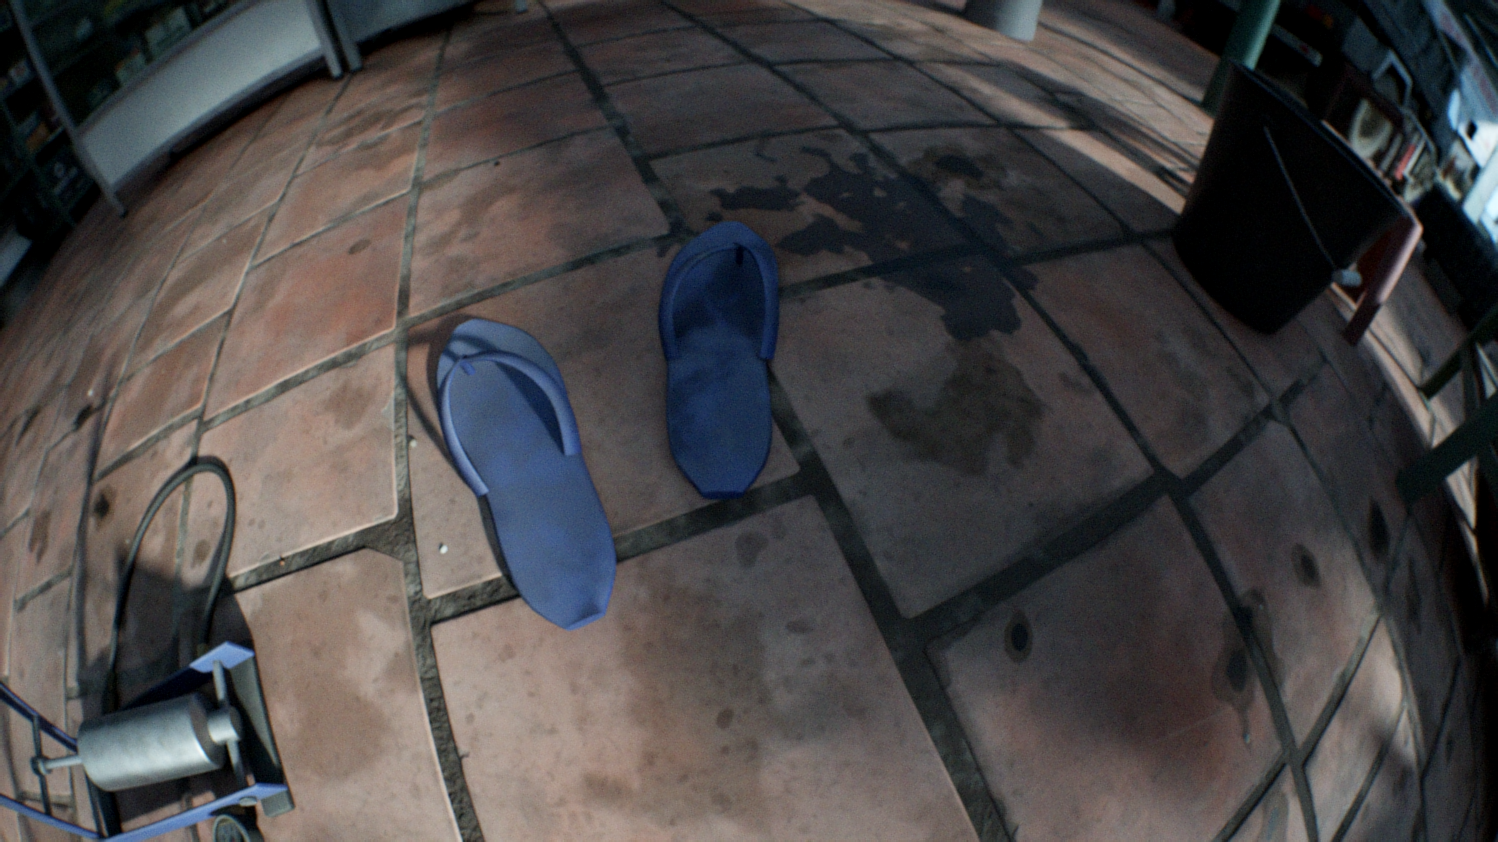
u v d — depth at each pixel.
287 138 0.757
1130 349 0.399
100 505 0.319
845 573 0.305
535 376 0.325
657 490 0.334
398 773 0.238
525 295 0.429
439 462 0.346
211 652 0.228
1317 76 1.516
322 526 0.320
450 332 0.410
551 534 0.308
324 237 0.512
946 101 0.659
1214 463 0.338
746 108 0.614
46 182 0.716
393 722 0.254
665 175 0.522
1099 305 0.427
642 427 0.358
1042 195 0.525
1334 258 0.277
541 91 0.683
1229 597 0.277
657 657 0.281
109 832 0.144
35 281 0.756
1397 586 0.241
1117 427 0.355
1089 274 0.451
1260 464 0.333
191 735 0.181
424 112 0.696
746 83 0.664
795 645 0.284
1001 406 0.366
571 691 0.270
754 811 0.237
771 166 0.530
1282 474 0.326
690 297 0.405
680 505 0.329
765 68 0.701
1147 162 0.629
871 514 0.325
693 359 0.371
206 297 0.482
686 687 0.273
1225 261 0.406
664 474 0.340
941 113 0.631
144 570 0.288
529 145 0.582
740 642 0.285
